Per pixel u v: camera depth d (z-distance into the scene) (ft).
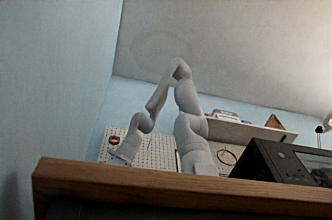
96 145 4.259
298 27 6.462
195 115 2.608
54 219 1.025
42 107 1.330
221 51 6.629
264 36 6.508
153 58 6.529
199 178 1.310
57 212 1.054
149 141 4.357
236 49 6.643
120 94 5.923
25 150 1.197
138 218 1.169
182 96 2.798
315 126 7.828
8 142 0.987
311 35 6.643
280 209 1.435
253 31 6.390
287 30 6.478
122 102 5.653
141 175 1.209
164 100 3.279
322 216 1.552
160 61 6.604
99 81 3.953
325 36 6.709
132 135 2.955
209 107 6.737
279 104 7.987
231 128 5.241
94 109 4.017
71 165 1.134
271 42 6.634
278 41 6.640
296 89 7.697
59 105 1.689
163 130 5.214
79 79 2.230
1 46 0.794
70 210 1.078
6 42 0.821
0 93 0.847
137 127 3.115
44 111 1.379
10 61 0.874
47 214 1.034
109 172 1.166
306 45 6.808
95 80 3.411
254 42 6.579
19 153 1.126
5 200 1.069
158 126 5.282
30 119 1.184
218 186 1.302
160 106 3.238
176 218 1.231
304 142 6.668
